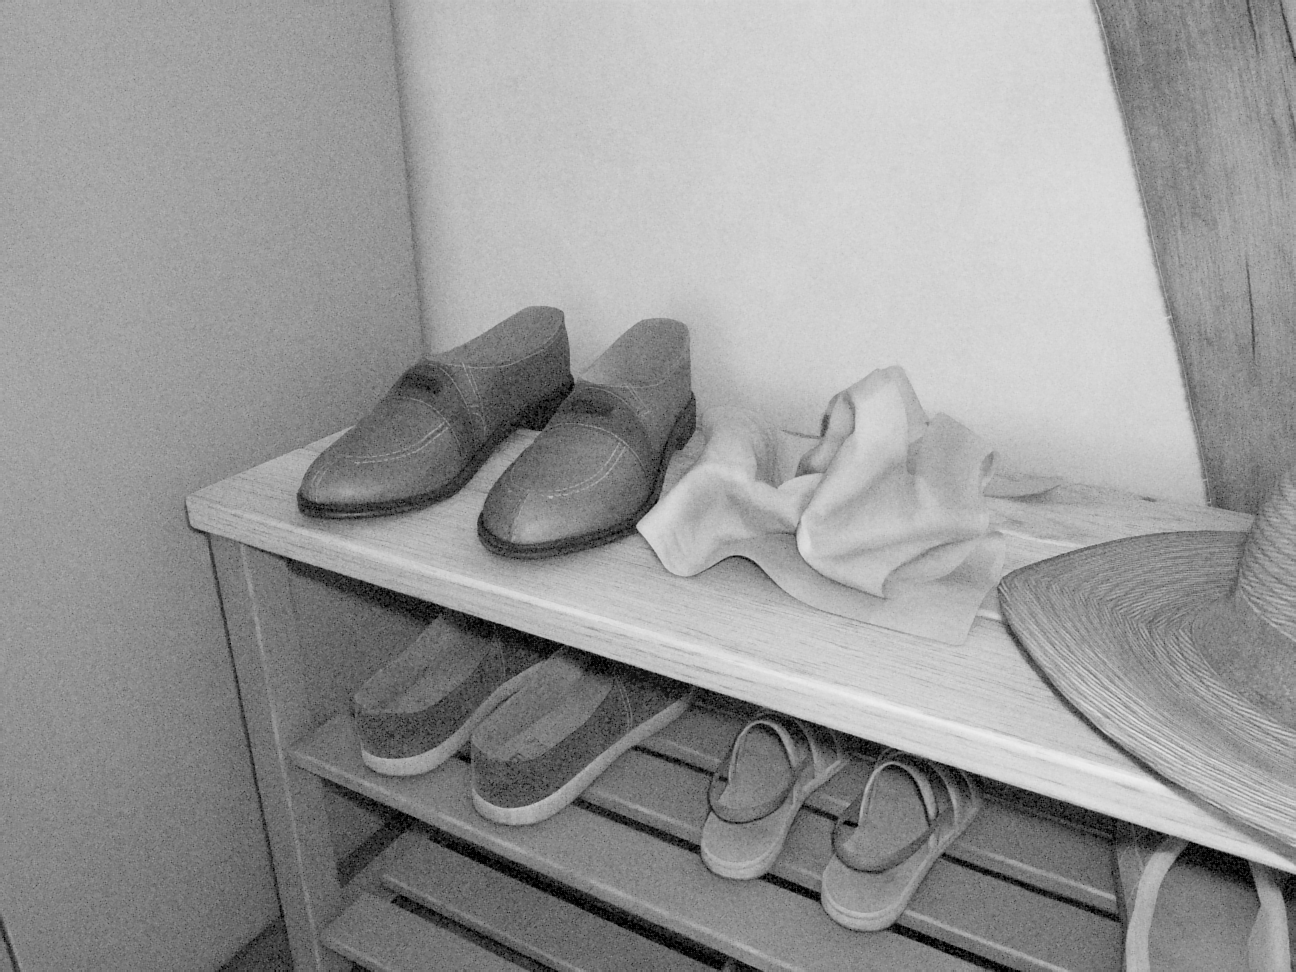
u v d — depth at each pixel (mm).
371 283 904
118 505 732
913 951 602
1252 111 599
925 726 473
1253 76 594
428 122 900
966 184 698
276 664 754
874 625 543
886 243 739
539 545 594
